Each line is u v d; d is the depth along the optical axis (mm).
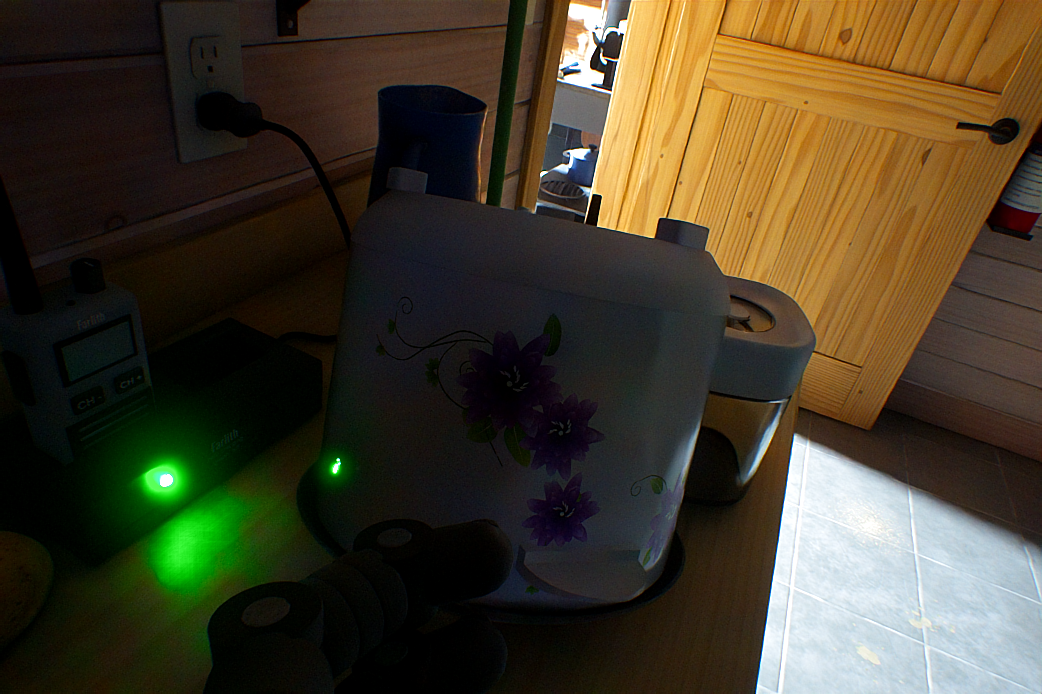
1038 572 1762
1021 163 1817
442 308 267
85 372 347
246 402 421
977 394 2200
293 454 456
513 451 269
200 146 523
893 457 2102
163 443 379
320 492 329
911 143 1788
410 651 163
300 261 668
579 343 263
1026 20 1588
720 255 2122
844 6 1708
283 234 630
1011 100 1659
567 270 259
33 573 305
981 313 2089
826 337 2112
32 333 319
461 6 814
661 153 2038
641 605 303
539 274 257
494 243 261
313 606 136
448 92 634
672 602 402
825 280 2034
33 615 306
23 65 399
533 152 1159
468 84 897
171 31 467
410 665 158
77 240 467
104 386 361
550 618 278
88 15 419
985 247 2006
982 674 1457
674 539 385
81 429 356
